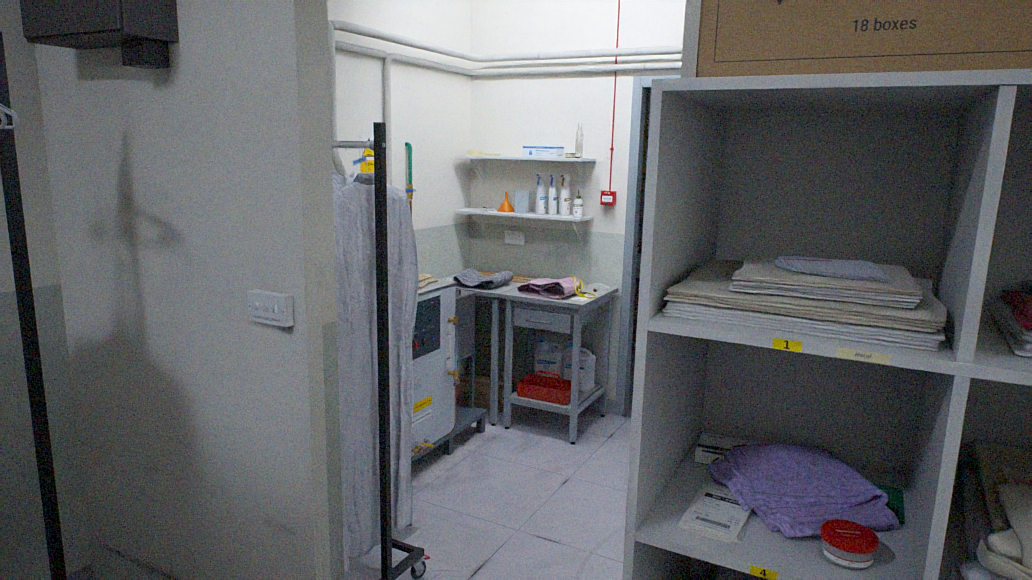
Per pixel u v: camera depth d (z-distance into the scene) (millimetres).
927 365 818
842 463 1168
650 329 973
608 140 4257
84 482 2579
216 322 2076
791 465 1173
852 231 1218
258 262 1949
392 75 3908
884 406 1240
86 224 2305
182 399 2217
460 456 3870
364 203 2281
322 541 2062
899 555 990
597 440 4128
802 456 1193
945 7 783
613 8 4109
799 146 1235
